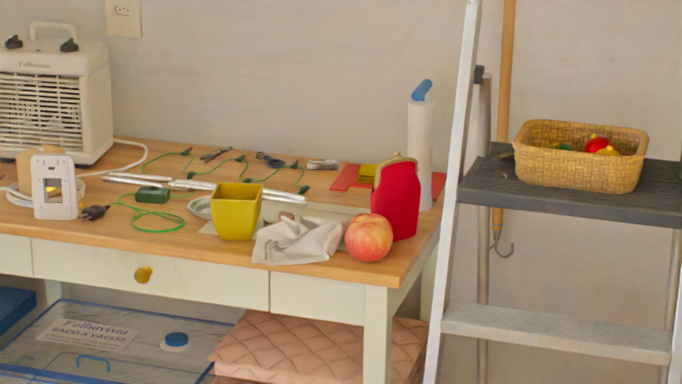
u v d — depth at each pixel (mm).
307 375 2726
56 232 2610
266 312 2949
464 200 2398
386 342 2525
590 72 2790
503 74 2793
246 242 2566
